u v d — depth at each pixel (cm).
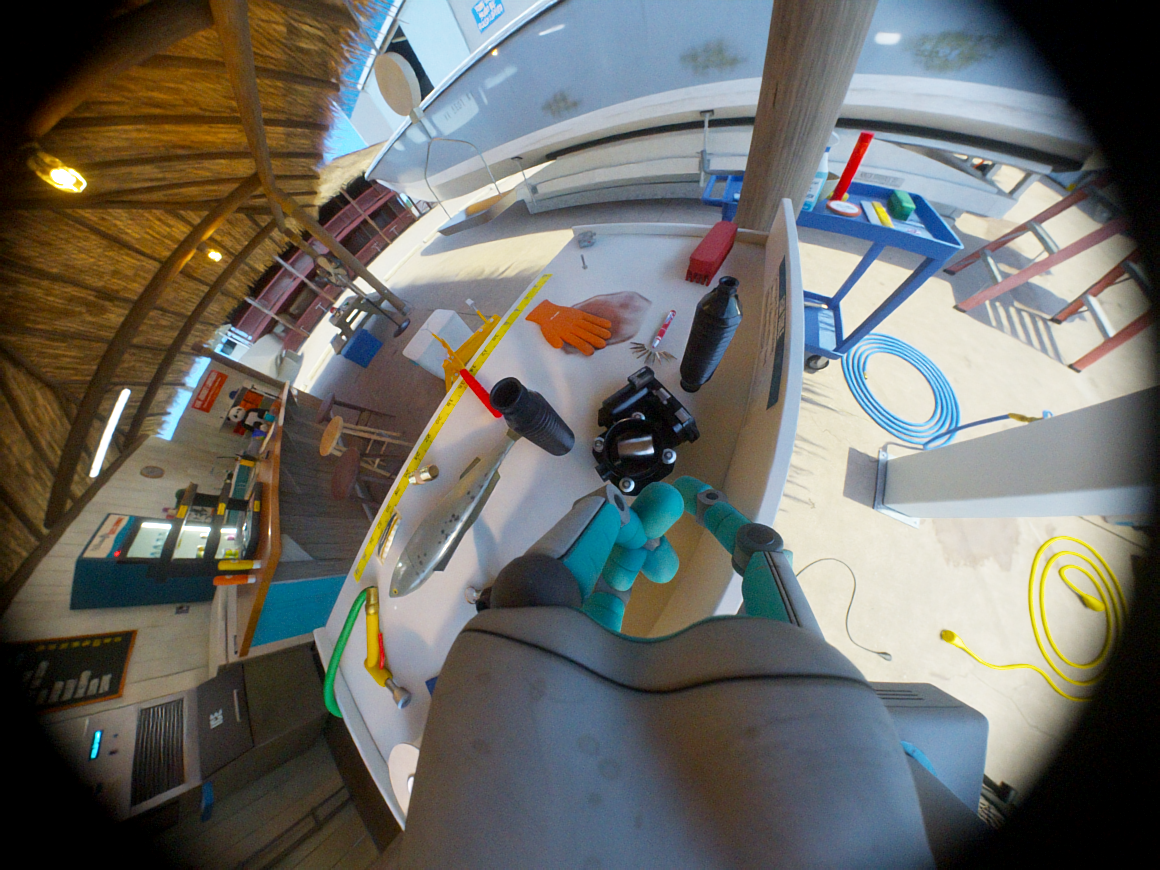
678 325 35.8
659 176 201.3
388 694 23.8
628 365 36.0
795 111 17.4
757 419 20.8
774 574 5.8
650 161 164.2
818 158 22.2
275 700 62.3
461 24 403.0
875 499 58.5
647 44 67.3
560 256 59.3
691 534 23.2
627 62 81.9
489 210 76.4
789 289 20.1
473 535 32.9
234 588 103.8
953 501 28.7
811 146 20.6
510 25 71.6
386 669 25.7
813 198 41.4
